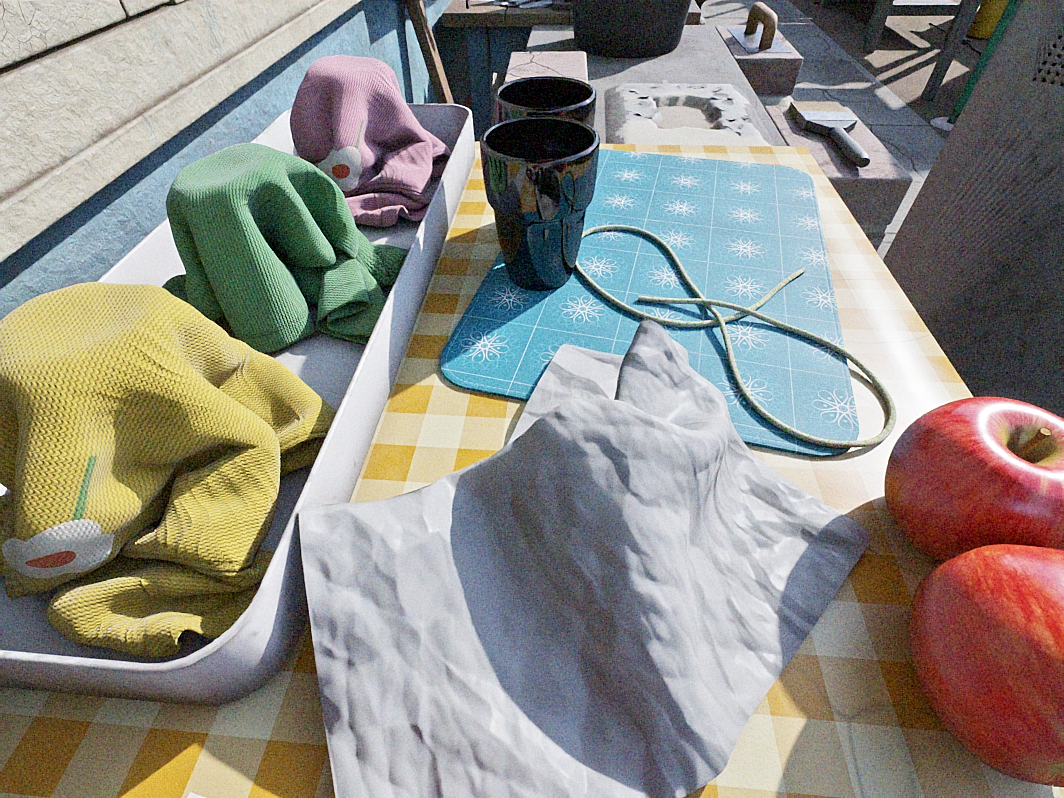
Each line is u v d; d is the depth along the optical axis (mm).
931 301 1029
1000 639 173
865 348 365
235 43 495
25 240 310
